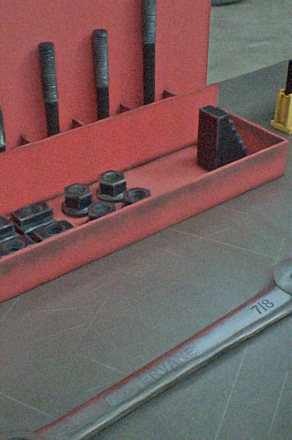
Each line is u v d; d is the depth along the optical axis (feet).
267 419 1.247
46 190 1.830
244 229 1.756
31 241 1.603
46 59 1.670
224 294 1.541
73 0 1.689
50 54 1.665
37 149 1.750
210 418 1.250
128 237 1.681
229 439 1.211
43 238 1.613
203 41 2.029
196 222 1.783
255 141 2.020
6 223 1.666
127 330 1.444
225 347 1.368
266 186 1.934
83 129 1.814
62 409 1.268
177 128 2.038
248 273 1.604
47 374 1.341
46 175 1.806
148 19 1.812
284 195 1.893
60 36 1.713
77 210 1.776
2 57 1.638
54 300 1.526
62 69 1.761
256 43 11.543
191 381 1.324
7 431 1.178
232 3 13.452
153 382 1.284
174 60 1.990
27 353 1.389
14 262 1.485
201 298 1.530
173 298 1.530
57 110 1.758
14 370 1.350
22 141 1.773
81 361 1.370
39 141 1.744
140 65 1.918
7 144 1.759
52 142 1.769
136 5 1.816
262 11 13.029
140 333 1.436
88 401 1.247
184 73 2.039
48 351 1.393
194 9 1.950
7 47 1.635
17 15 1.613
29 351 1.393
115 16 1.790
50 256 1.544
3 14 1.590
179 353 1.348
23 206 1.805
